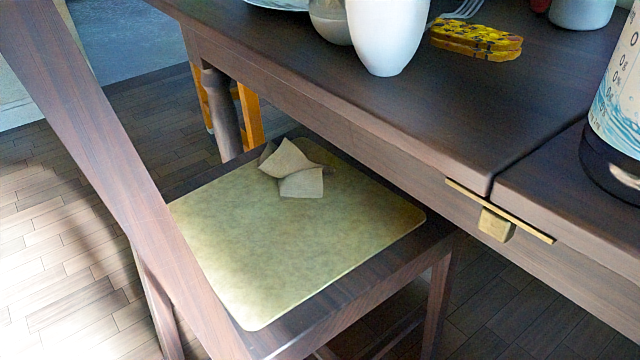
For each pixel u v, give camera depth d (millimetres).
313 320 552
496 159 288
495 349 986
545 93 357
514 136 309
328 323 563
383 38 358
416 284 1140
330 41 450
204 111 1601
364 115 357
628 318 301
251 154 858
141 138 1795
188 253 358
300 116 560
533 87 367
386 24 349
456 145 304
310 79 403
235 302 575
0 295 1178
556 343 990
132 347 1034
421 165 409
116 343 1045
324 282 594
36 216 1433
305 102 534
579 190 260
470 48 420
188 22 591
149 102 2052
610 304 307
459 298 1099
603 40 440
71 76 241
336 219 692
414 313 824
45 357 1025
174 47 2616
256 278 605
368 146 466
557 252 325
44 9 219
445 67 407
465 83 379
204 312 405
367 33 360
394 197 728
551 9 475
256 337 537
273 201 735
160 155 1687
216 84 822
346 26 421
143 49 2615
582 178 268
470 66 406
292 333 539
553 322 1033
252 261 630
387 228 671
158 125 1874
